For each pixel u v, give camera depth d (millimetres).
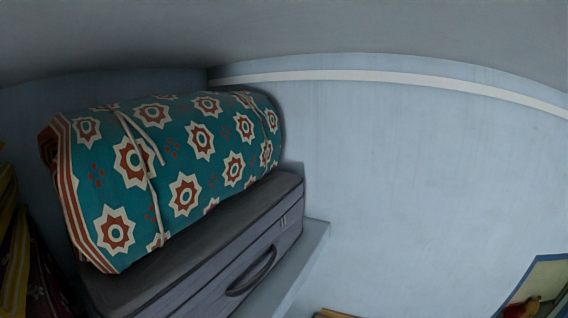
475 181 484
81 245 143
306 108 662
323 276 836
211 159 353
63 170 138
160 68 592
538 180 361
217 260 323
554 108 274
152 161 247
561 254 294
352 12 254
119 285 201
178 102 346
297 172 742
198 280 282
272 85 688
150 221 239
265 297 424
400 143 567
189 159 304
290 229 575
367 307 789
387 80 523
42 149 170
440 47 346
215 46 447
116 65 410
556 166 309
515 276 437
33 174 241
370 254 708
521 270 420
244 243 392
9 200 104
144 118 263
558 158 300
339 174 677
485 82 400
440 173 533
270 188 553
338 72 574
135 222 214
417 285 654
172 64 590
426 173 553
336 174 682
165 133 277
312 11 262
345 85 589
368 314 800
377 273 718
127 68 479
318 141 677
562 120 266
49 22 84
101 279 198
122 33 224
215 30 326
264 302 410
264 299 418
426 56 458
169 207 270
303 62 621
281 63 652
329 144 664
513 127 385
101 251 165
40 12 57
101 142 190
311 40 439
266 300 416
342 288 813
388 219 644
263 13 267
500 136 415
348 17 277
